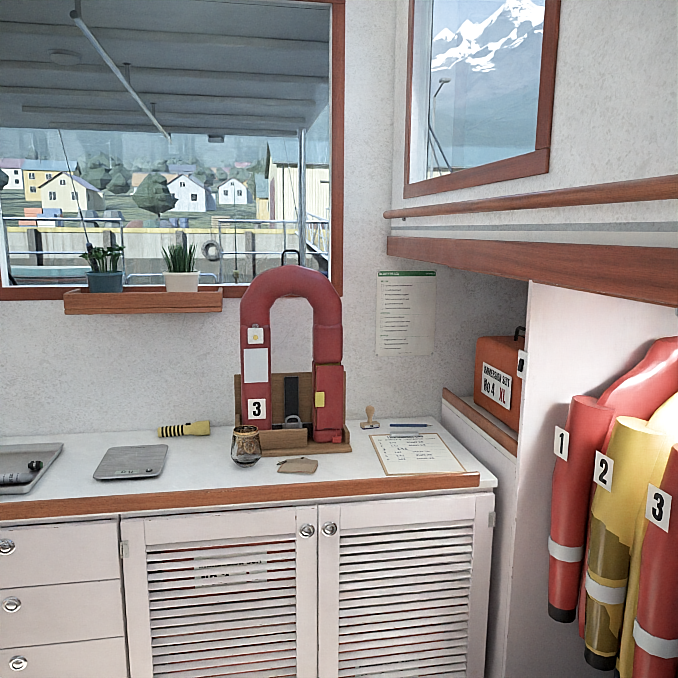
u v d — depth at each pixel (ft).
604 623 4.220
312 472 5.101
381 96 6.001
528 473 4.911
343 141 5.998
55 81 10.217
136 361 6.076
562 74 2.929
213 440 5.922
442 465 5.288
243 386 5.492
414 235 5.443
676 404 3.907
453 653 5.326
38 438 5.938
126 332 6.004
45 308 5.826
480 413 6.148
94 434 6.066
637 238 2.409
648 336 4.863
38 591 4.543
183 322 6.084
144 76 9.324
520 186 3.390
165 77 9.375
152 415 6.209
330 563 4.932
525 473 4.906
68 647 4.671
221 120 13.043
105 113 12.594
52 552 4.504
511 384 5.482
